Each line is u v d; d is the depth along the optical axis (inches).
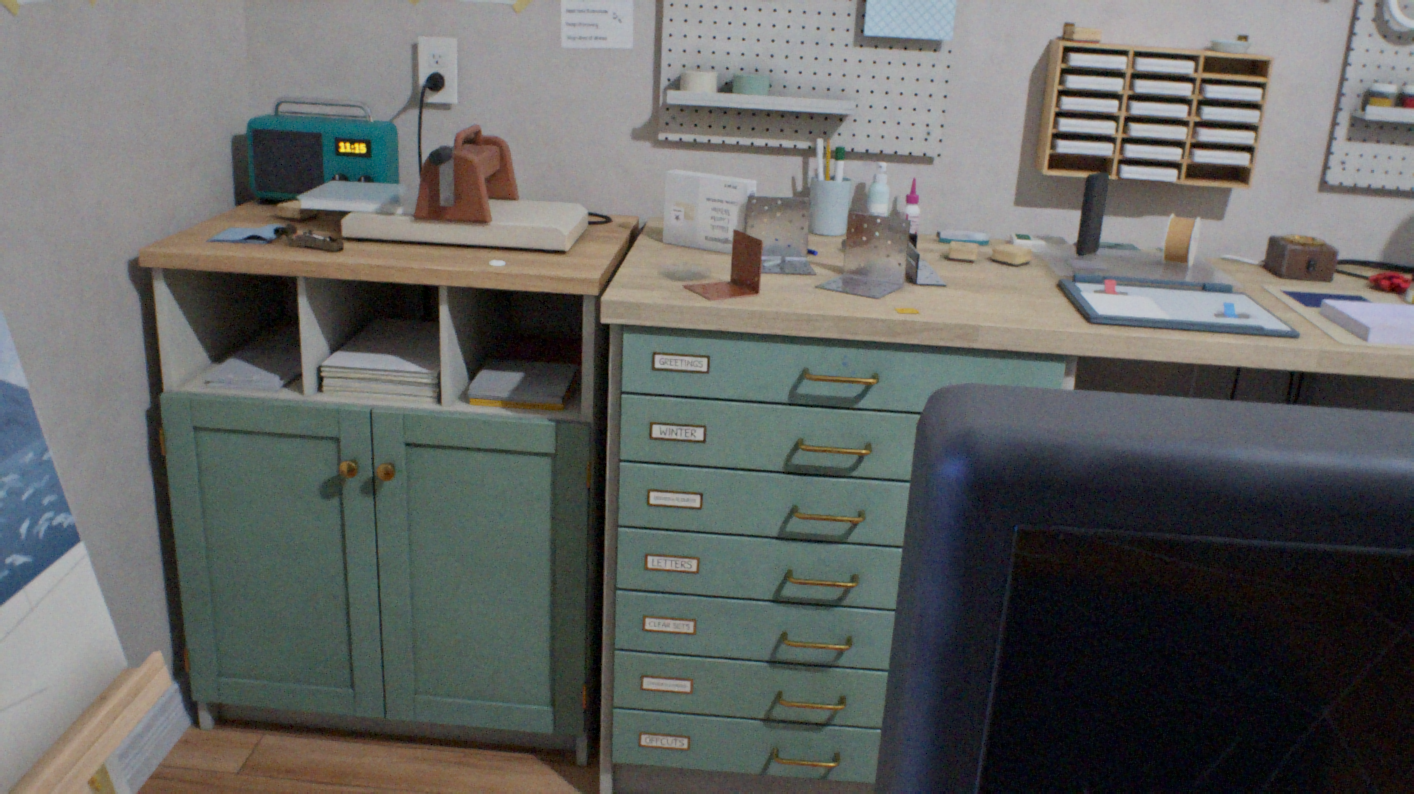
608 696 75.85
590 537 77.10
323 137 83.04
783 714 74.62
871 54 83.62
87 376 69.64
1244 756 4.85
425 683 80.83
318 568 78.55
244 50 86.86
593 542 78.60
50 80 63.79
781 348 67.10
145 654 78.56
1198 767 4.88
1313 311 71.80
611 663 75.06
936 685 4.89
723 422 68.72
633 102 86.66
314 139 83.10
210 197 83.43
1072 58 79.98
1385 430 4.84
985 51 83.95
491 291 84.29
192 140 80.19
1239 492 4.53
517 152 88.35
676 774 79.27
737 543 71.08
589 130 87.51
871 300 68.87
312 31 86.47
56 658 38.44
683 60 84.58
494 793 79.41
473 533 76.98
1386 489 4.50
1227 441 4.64
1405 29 80.65
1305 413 4.99
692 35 84.00
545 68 86.29
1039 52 83.73
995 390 5.07
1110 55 80.82
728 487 69.98
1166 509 4.55
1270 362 65.05
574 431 73.99
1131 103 80.90
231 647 80.96
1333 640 4.66
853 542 70.61
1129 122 82.19
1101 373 90.82
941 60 83.44
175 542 78.34
